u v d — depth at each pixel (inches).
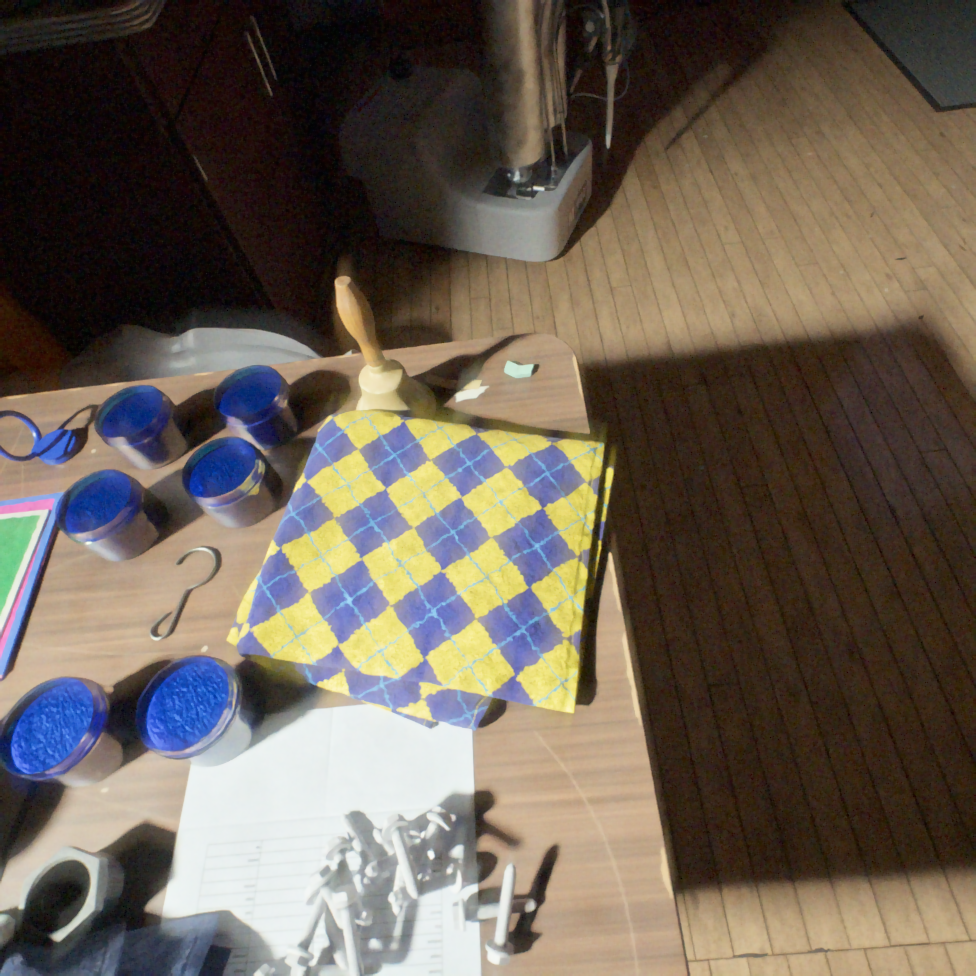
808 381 58.90
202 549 21.25
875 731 42.19
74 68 39.13
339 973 14.08
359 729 17.56
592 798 16.05
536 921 14.76
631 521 52.75
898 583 47.53
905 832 38.94
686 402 59.03
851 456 54.00
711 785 41.43
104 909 15.40
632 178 79.39
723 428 56.98
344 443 21.18
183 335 45.42
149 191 46.34
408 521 19.66
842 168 76.10
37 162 43.95
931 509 50.56
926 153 76.01
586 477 20.37
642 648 46.83
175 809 16.93
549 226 67.11
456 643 17.51
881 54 89.58
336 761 17.16
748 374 60.11
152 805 17.04
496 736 17.11
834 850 38.81
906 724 42.23
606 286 68.91
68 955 14.24
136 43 39.31
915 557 48.51
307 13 113.37
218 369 46.30
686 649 46.46
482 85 58.67
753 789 41.06
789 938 36.71
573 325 66.14
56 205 46.77
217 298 55.21
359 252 76.79
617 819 15.73
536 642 17.66
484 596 18.02
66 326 56.73
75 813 17.13
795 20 97.72
